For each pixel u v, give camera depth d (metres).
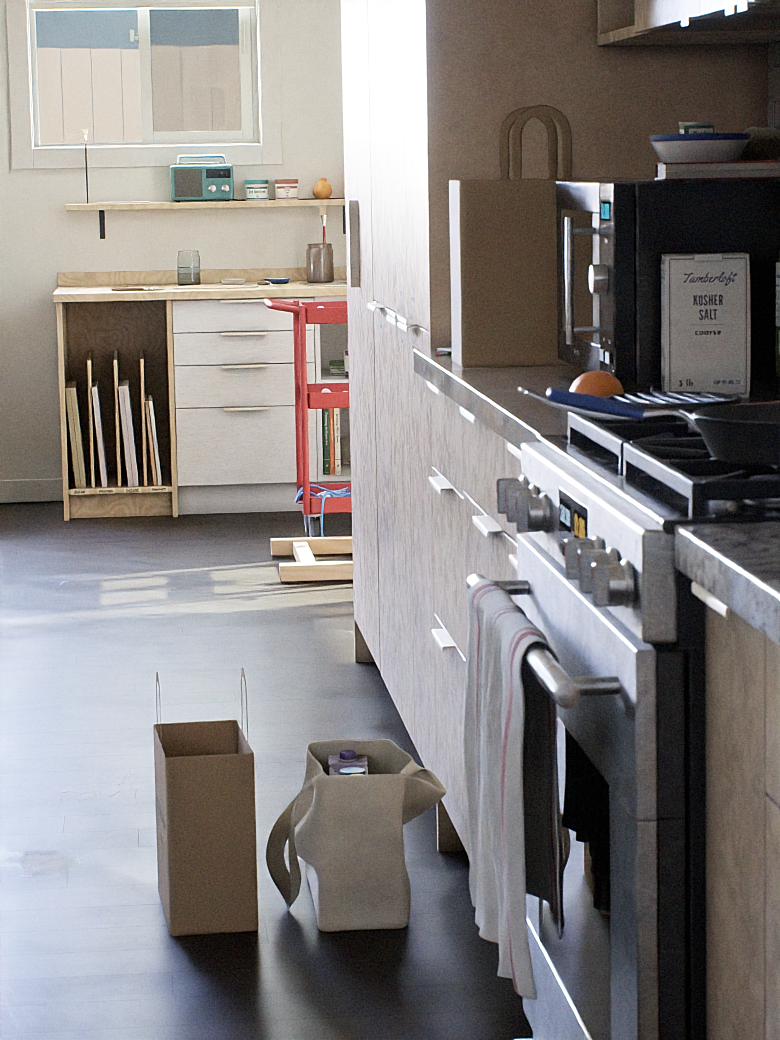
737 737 2.257
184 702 6.080
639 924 2.414
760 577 2.057
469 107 4.553
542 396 2.560
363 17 5.723
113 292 9.118
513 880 2.658
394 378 5.279
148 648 6.766
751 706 2.200
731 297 3.546
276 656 6.624
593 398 2.559
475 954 4.116
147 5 9.575
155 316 9.710
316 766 4.470
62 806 5.115
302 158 9.696
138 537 8.783
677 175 3.661
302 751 5.552
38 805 5.127
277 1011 3.858
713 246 3.630
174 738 4.467
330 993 3.937
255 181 9.579
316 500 8.379
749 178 3.653
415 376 4.868
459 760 4.351
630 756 2.419
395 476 5.322
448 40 4.534
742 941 2.263
